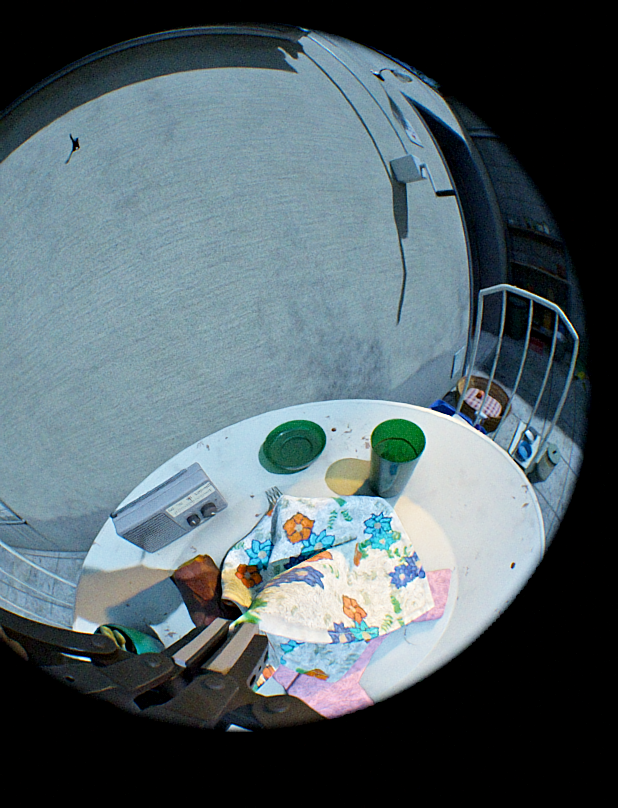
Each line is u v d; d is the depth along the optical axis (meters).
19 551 0.772
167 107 0.249
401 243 0.564
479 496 0.137
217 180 0.401
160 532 0.250
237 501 0.317
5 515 0.632
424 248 0.589
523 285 0.744
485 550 0.071
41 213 0.303
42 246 0.348
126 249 0.426
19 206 0.258
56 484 0.633
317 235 0.510
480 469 0.164
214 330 0.560
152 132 0.290
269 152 0.381
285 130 0.346
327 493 0.275
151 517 0.237
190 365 0.582
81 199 0.331
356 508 0.219
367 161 0.412
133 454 0.653
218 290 0.521
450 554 0.108
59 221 0.337
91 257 0.408
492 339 1.145
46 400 0.509
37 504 0.654
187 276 0.490
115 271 0.441
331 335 0.644
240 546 0.230
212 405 0.645
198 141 0.335
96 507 0.722
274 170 0.410
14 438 0.515
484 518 0.107
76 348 0.485
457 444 0.223
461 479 0.177
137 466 0.676
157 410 0.611
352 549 0.163
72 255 0.389
